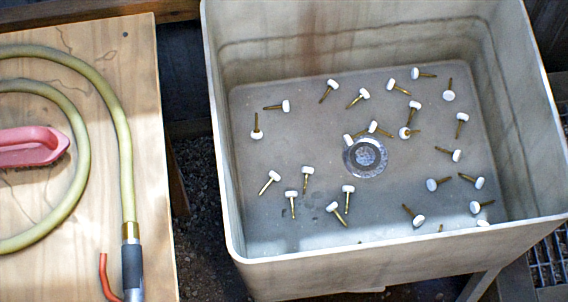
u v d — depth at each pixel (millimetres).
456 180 1624
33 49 1365
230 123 1669
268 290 1445
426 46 1673
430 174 1629
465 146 1652
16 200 1280
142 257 1227
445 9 1566
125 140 1297
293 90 1704
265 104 1691
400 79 1713
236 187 1566
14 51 1366
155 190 1286
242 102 1693
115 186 1289
